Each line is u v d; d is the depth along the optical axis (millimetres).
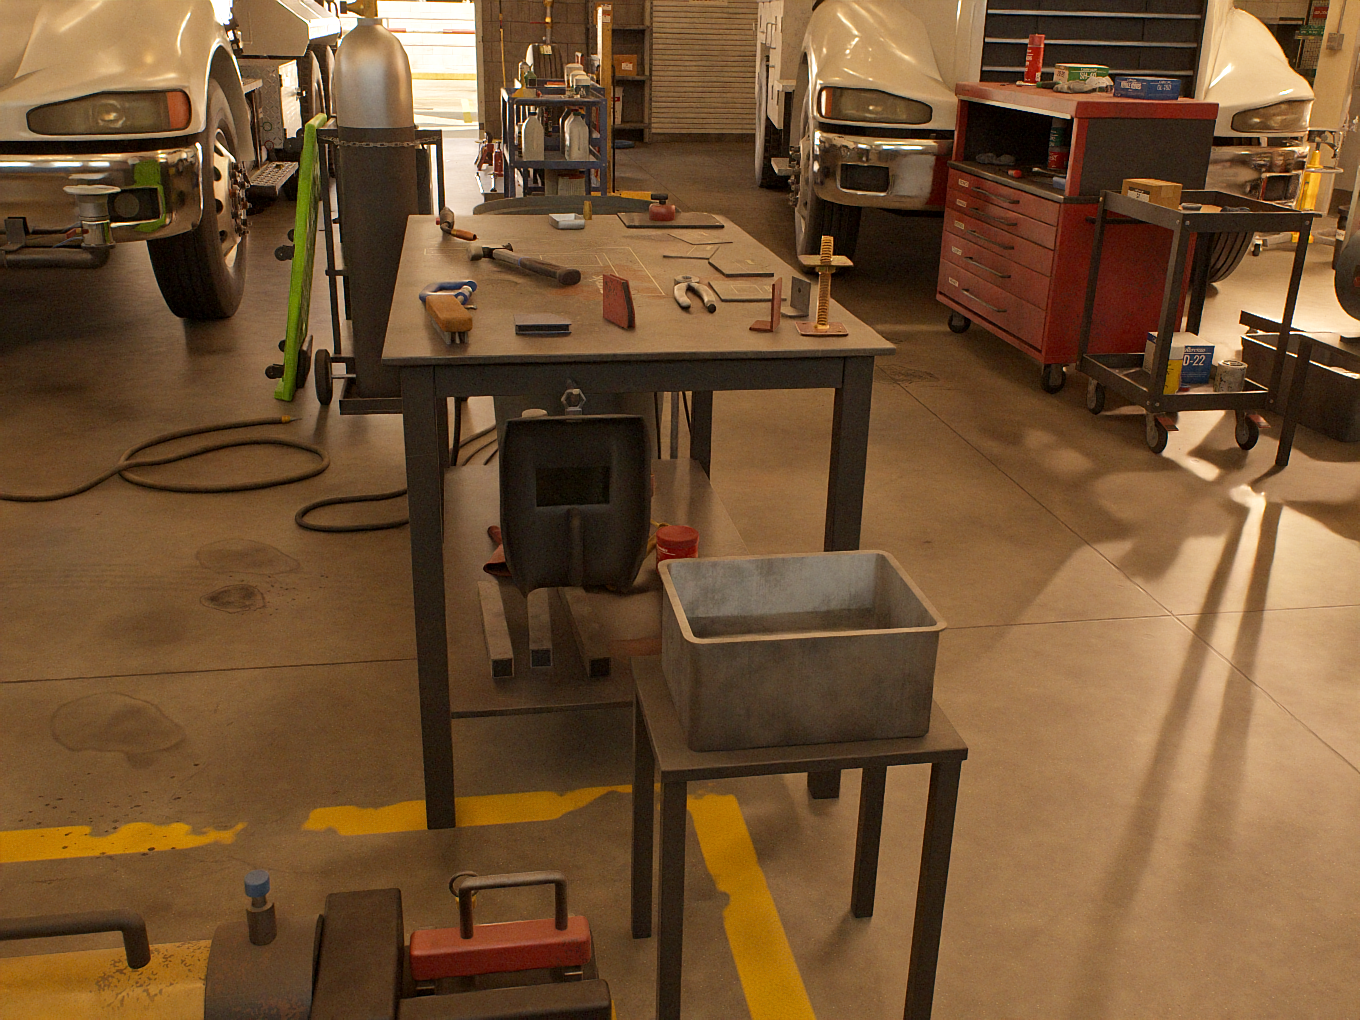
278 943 1268
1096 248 4507
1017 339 5043
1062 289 4712
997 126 5613
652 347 1987
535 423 1911
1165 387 4252
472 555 2826
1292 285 4113
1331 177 9638
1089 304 4578
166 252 5261
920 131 10308
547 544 2003
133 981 1242
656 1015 1740
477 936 1346
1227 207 4197
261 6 8344
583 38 13589
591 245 2831
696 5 13598
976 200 5359
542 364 1970
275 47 8447
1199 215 3978
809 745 1628
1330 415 4475
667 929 1664
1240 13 6502
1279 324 5429
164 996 1237
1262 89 5886
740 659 1563
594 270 2561
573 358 1944
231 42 5797
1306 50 14957
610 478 1980
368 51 3983
